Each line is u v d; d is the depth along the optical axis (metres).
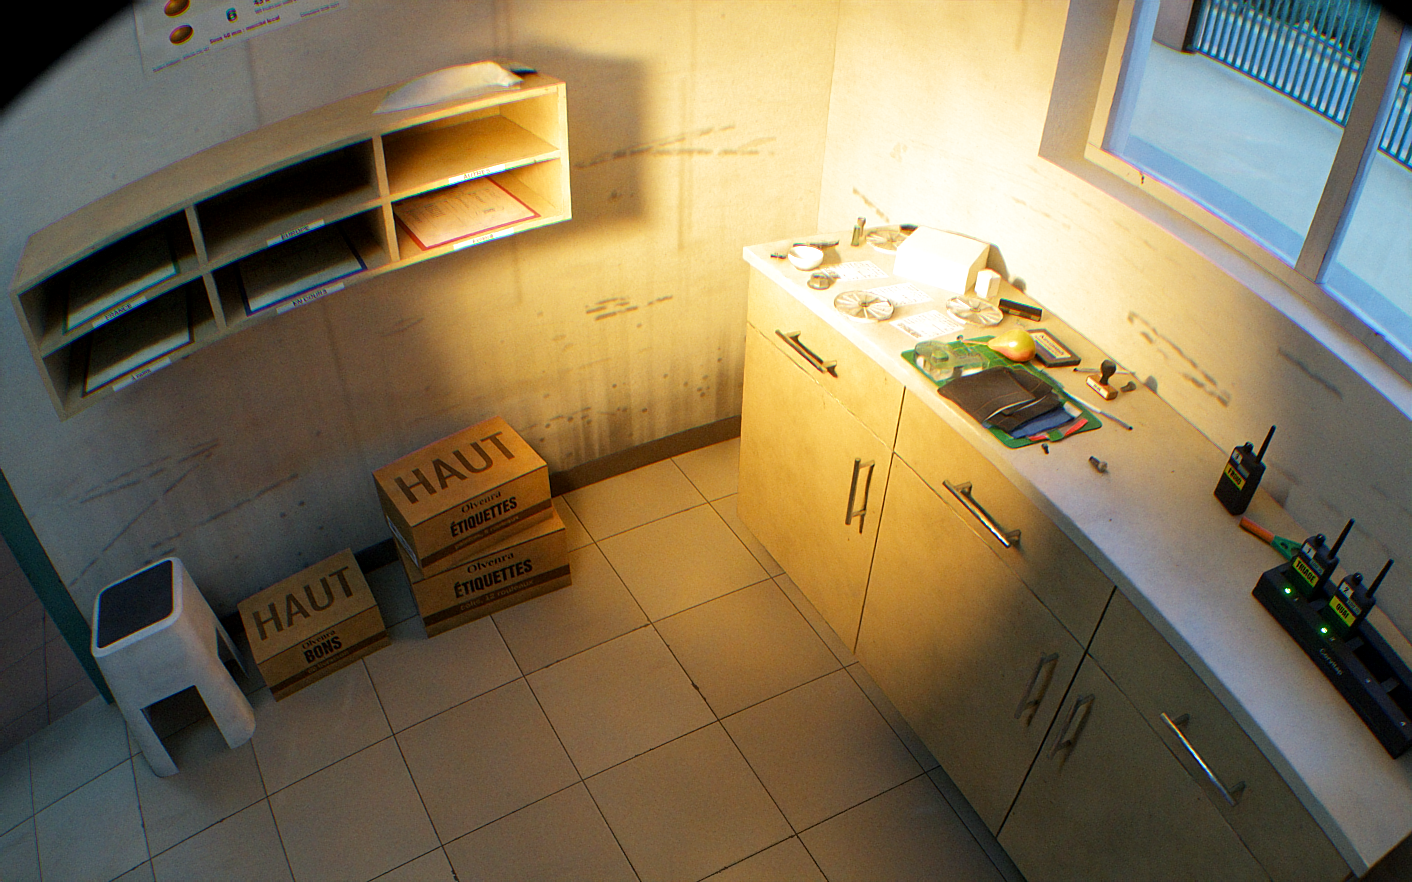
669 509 2.529
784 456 2.033
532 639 2.300
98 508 1.732
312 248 1.438
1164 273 1.360
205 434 1.771
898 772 2.172
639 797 2.111
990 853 2.091
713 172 1.863
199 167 1.130
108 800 2.050
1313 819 1.173
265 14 0.997
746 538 2.487
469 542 2.119
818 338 1.681
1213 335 1.352
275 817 2.049
